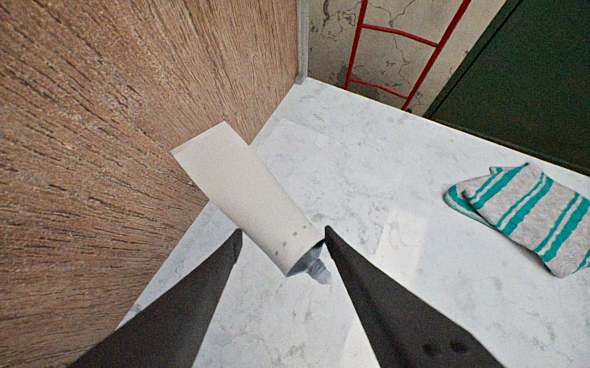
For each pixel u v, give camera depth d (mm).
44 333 248
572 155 1277
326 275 148
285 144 508
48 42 160
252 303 368
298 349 342
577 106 1069
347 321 358
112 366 57
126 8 193
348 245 133
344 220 431
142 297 371
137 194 284
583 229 404
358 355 340
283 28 434
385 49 1212
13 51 147
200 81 301
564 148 1263
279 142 510
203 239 413
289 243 146
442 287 382
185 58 266
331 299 372
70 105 186
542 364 337
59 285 241
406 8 1020
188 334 73
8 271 194
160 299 84
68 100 183
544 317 364
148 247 343
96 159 222
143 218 309
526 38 943
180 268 391
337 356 338
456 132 529
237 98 392
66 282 246
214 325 354
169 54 246
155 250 360
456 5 938
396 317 74
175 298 84
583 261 382
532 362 338
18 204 182
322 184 465
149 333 68
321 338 348
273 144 507
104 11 181
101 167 230
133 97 230
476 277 390
